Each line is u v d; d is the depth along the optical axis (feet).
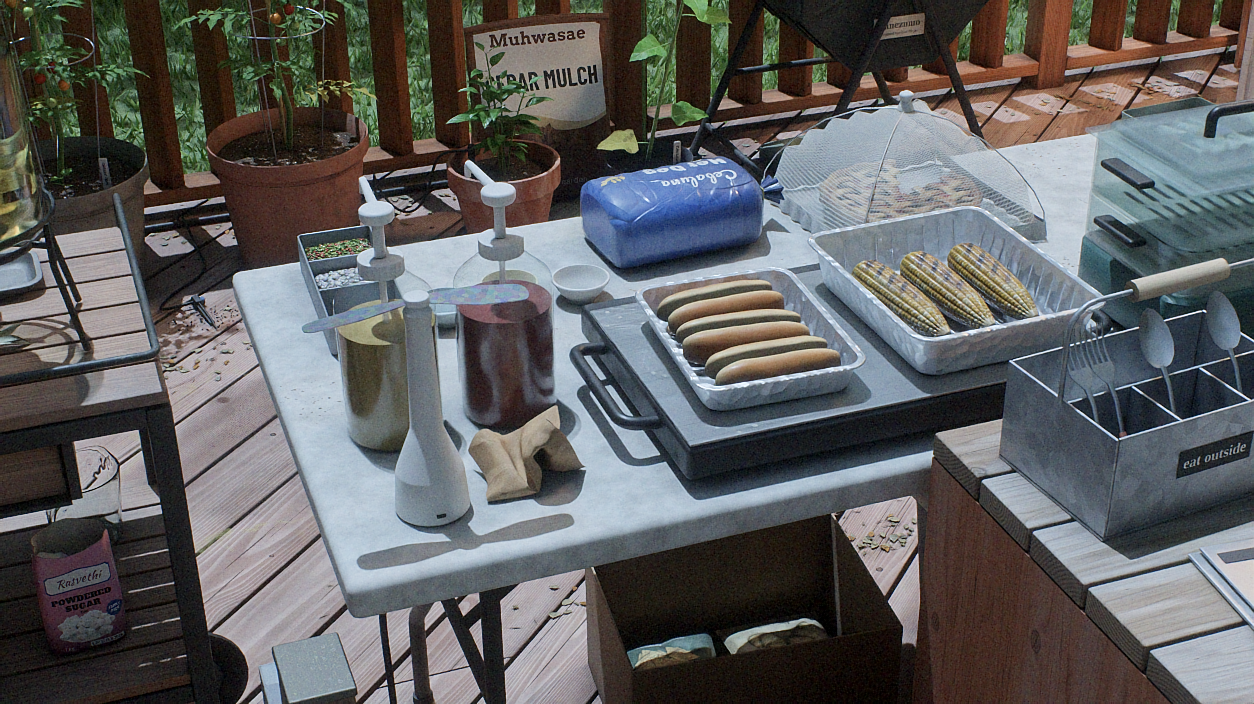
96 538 6.873
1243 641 5.052
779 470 6.236
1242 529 5.541
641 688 7.970
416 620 8.482
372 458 6.344
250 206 12.631
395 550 5.841
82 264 7.041
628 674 8.002
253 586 9.725
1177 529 5.546
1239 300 6.792
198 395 11.579
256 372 11.836
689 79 15.119
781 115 15.827
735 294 6.687
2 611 7.085
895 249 7.166
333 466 6.301
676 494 6.111
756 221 7.734
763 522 6.130
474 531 5.931
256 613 9.513
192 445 11.032
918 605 9.491
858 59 13.127
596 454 6.346
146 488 7.863
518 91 12.734
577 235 7.977
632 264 7.593
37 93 13.189
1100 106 15.891
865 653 8.199
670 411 6.222
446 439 5.903
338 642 6.087
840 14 12.899
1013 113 15.775
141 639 6.914
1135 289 5.433
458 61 14.212
